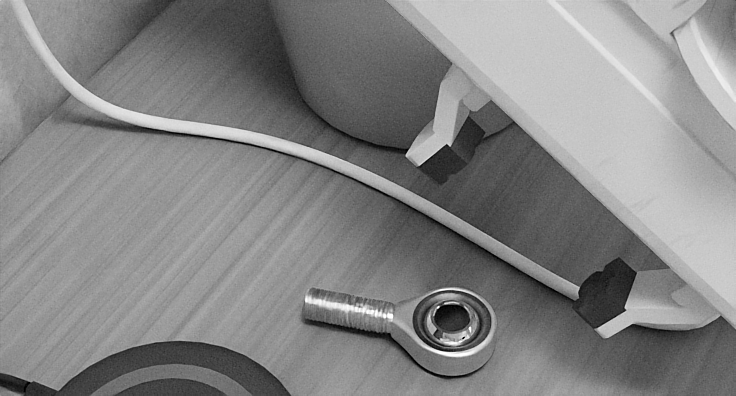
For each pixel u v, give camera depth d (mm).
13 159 565
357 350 496
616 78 377
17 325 505
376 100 538
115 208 545
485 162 561
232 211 544
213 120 580
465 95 410
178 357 483
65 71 550
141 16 649
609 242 531
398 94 532
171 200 548
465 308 489
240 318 506
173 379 476
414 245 530
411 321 487
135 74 600
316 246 530
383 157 564
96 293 515
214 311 509
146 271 522
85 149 568
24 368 492
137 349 486
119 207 546
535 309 508
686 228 398
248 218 541
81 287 517
